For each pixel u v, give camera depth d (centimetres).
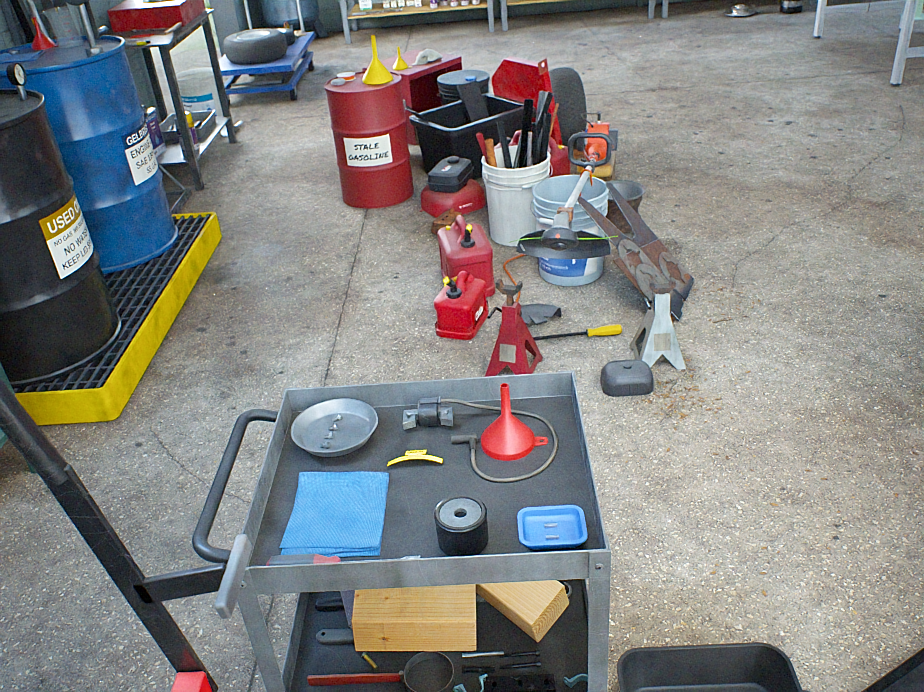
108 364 296.5
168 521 240.5
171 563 226.3
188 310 348.1
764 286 325.6
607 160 345.7
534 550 119.4
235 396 291.5
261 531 127.2
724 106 515.6
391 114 404.4
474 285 313.3
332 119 409.9
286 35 629.9
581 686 135.4
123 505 247.9
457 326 308.3
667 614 198.8
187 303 353.4
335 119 406.9
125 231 350.4
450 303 304.2
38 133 261.8
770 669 177.5
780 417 257.3
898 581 201.4
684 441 251.5
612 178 407.8
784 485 232.2
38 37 344.4
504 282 346.0
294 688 139.5
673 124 495.1
